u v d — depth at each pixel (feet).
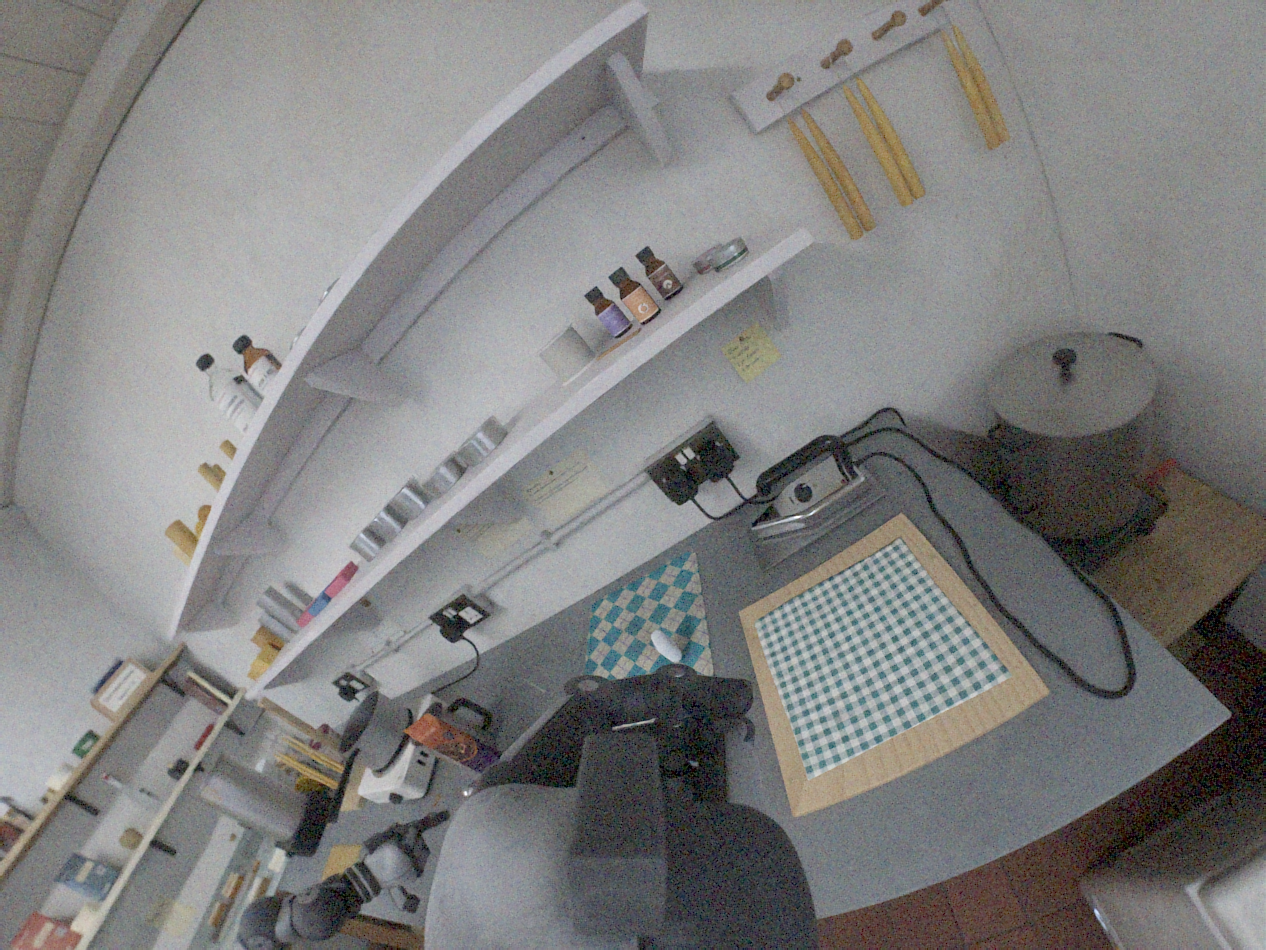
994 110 1.290
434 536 2.701
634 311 1.656
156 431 2.210
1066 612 0.929
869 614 1.448
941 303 1.986
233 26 1.085
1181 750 0.478
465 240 1.762
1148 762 0.522
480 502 2.198
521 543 2.734
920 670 1.150
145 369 1.966
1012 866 1.700
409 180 1.654
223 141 1.386
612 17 0.917
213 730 3.354
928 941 1.670
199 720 3.633
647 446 2.409
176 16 0.932
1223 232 0.797
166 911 1.981
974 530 1.382
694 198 1.770
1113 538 1.523
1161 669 0.619
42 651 2.326
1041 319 1.991
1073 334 1.606
